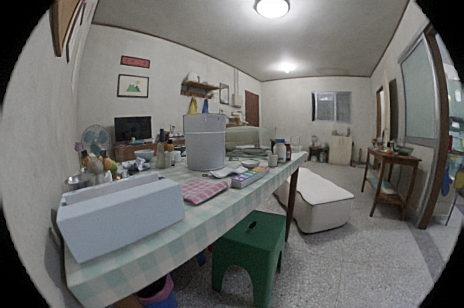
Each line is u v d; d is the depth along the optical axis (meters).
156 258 0.176
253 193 0.400
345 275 0.657
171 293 0.511
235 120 3.596
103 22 1.109
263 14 1.494
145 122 1.952
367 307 0.367
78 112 1.250
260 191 0.434
